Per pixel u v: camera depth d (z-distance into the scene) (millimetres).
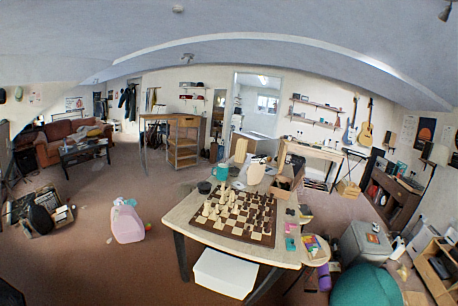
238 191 842
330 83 2262
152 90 3759
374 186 1943
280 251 463
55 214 855
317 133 2645
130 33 1177
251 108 6533
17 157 826
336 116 2396
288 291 720
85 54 1383
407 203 961
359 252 756
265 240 505
